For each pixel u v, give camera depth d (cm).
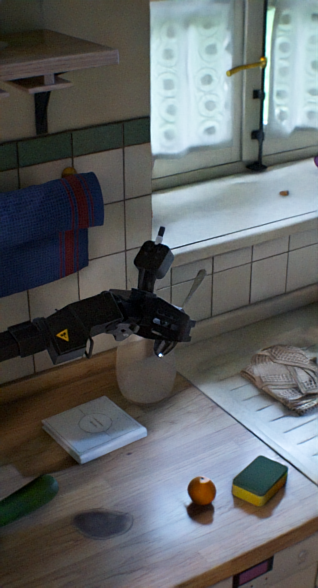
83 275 169.3
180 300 186.4
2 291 155.8
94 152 159.6
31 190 147.4
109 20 150.7
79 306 115.3
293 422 167.3
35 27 143.4
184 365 184.0
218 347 190.8
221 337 194.8
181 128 204.2
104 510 141.9
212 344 192.0
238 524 138.6
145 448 157.6
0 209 143.4
